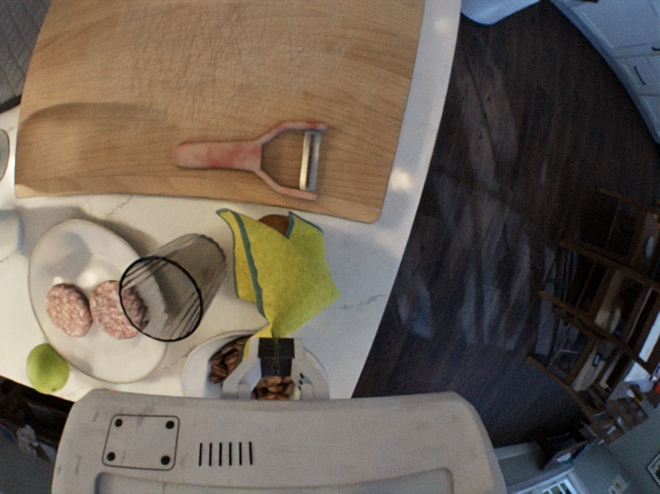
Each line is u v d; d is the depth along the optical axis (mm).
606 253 1024
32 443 1065
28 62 89
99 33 98
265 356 137
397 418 107
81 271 227
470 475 87
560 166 983
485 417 1970
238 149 174
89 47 103
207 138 175
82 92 127
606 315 978
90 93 130
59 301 224
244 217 168
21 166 141
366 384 1589
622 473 1821
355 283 276
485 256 1240
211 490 80
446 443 99
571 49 549
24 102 106
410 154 215
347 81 162
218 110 165
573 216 1135
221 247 245
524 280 1333
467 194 1075
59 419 1372
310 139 181
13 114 122
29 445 1044
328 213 218
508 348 1591
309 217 239
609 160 916
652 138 698
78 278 230
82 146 154
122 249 216
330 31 138
